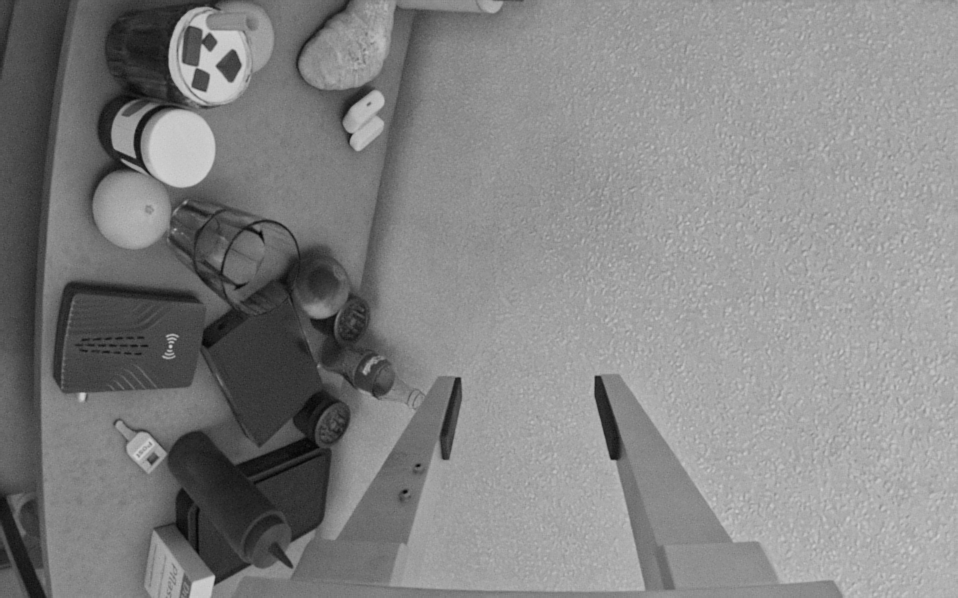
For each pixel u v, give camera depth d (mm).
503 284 610
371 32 539
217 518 465
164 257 462
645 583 96
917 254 386
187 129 338
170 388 506
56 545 432
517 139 592
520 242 595
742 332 469
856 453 417
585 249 552
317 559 86
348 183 634
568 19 552
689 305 495
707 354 487
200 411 545
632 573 534
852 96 407
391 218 705
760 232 457
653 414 518
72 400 419
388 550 88
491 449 627
